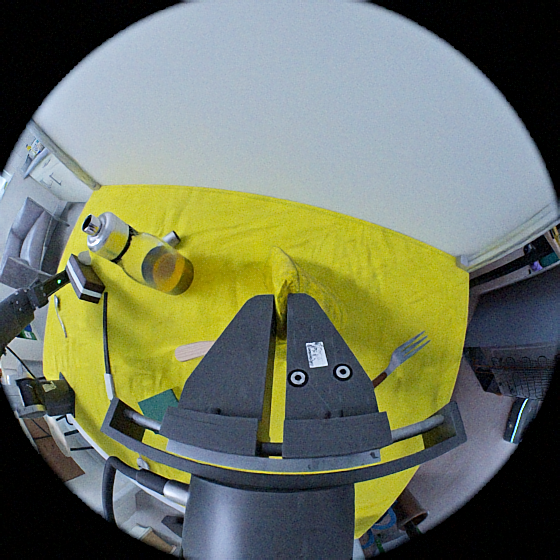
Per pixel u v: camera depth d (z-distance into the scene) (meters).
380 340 0.237
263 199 0.304
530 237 0.093
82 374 0.249
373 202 0.236
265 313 0.102
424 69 0.053
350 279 0.261
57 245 1.301
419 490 0.534
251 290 0.268
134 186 0.351
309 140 0.177
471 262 0.224
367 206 0.249
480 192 0.124
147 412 0.209
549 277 0.235
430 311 0.239
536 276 0.341
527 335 0.295
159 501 0.627
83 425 0.216
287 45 0.075
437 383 0.209
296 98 0.130
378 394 0.218
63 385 0.225
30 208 0.732
